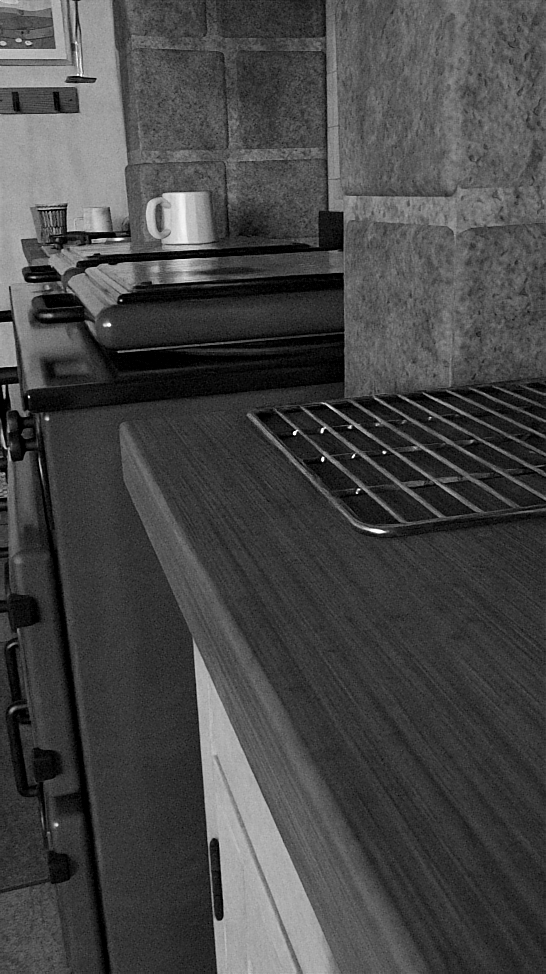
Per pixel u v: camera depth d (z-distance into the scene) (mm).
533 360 589
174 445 457
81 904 971
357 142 663
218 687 293
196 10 1626
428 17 531
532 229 560
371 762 201
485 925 156
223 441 461
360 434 464
